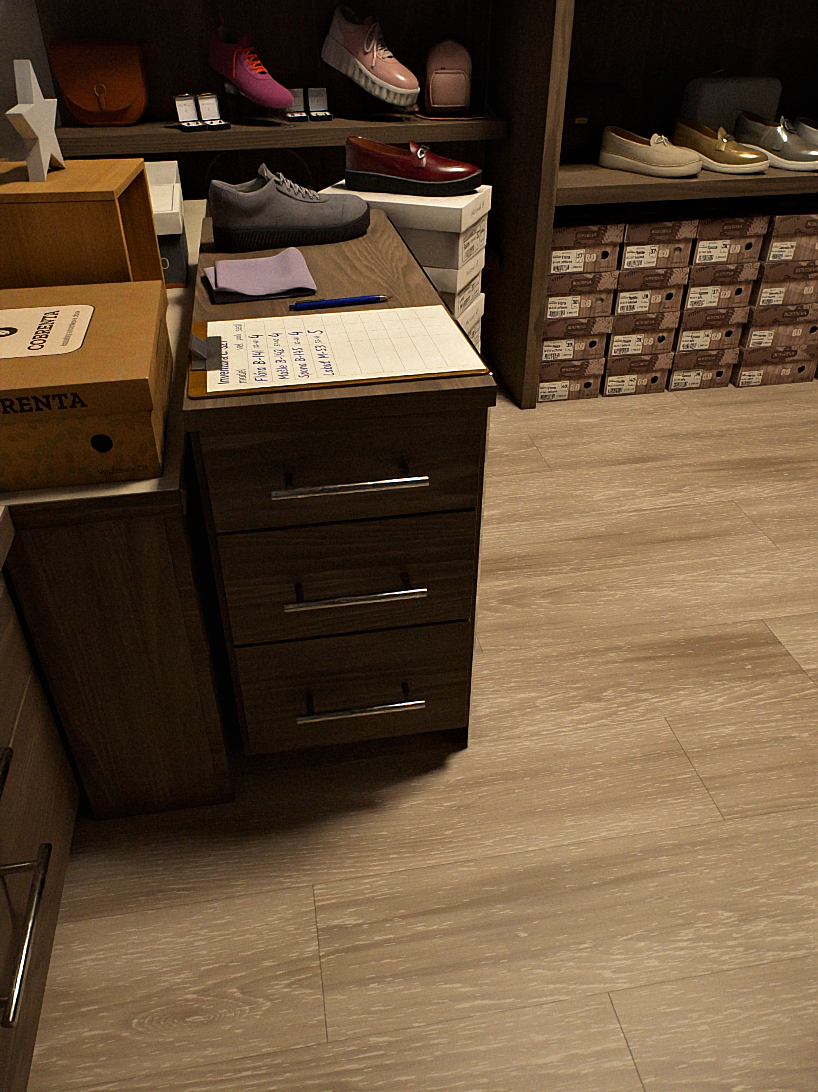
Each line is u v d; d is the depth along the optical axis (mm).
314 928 1001
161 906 1027
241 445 864
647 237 1998
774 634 1434
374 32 1935
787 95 2293
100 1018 917
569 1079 862
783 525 1714
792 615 1475
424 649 1074
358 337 965
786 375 2280
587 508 1776
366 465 903
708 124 2135
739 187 1939
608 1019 911
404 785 1176
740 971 953
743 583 1554
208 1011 922
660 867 1064
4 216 1040
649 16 2125
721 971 953
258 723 1100
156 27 1970
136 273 1295
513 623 1465
